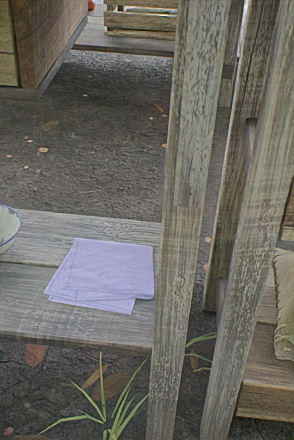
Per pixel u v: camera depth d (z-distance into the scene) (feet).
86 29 7.089
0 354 3.569
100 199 5.066
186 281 2.272
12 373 3.452
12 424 3.164
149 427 2.999
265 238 2.081
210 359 3.607
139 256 3.218
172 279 2.273
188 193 1.893
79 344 2.720
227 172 3.204
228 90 6.693
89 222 3.496
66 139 5.979
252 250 2.125
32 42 1.901
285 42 1.612
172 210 2.048
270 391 2.671
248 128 2.864
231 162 3.159
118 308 2.882
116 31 6.935
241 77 2.833
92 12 7.703
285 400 2.703
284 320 2.919
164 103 6.831
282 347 2.882
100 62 7.903
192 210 2.037
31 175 5.354
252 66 2.790
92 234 3.397
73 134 6.080
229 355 2.533
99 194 5.133
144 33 6.916
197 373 3.511
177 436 3.145
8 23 1.865
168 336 2.504
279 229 2.058
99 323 2.800
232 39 6.300
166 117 6.525
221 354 2.535
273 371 2.995
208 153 1.786
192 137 1.755
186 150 1.787
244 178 3.217
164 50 6.551
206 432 2.961
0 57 1.945
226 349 2.509
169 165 1.925
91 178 5.354
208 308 3.944
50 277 3.064
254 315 2.349
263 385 2.654
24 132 6.071
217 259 3.640
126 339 2.721
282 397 2.690
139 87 7.223
